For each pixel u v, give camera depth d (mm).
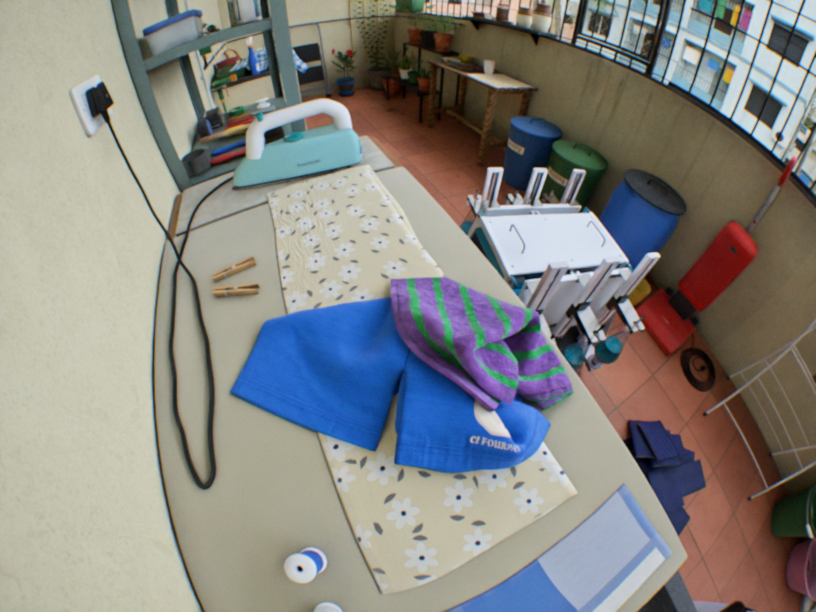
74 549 81
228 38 431
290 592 193
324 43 2768
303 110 504
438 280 414
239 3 405
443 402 288
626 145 1338
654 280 1478
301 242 468
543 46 1484
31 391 117
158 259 450
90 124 245
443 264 444
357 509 251
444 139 2396
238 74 1296
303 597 191
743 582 393
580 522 235
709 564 542
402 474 274
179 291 408
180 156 675
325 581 205
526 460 279
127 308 317
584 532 226
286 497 254
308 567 184
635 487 249
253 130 487
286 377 330
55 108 164
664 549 192
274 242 471
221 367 338
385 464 279
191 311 387
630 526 220
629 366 1172
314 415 304
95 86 241
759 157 670
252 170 544
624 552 203
